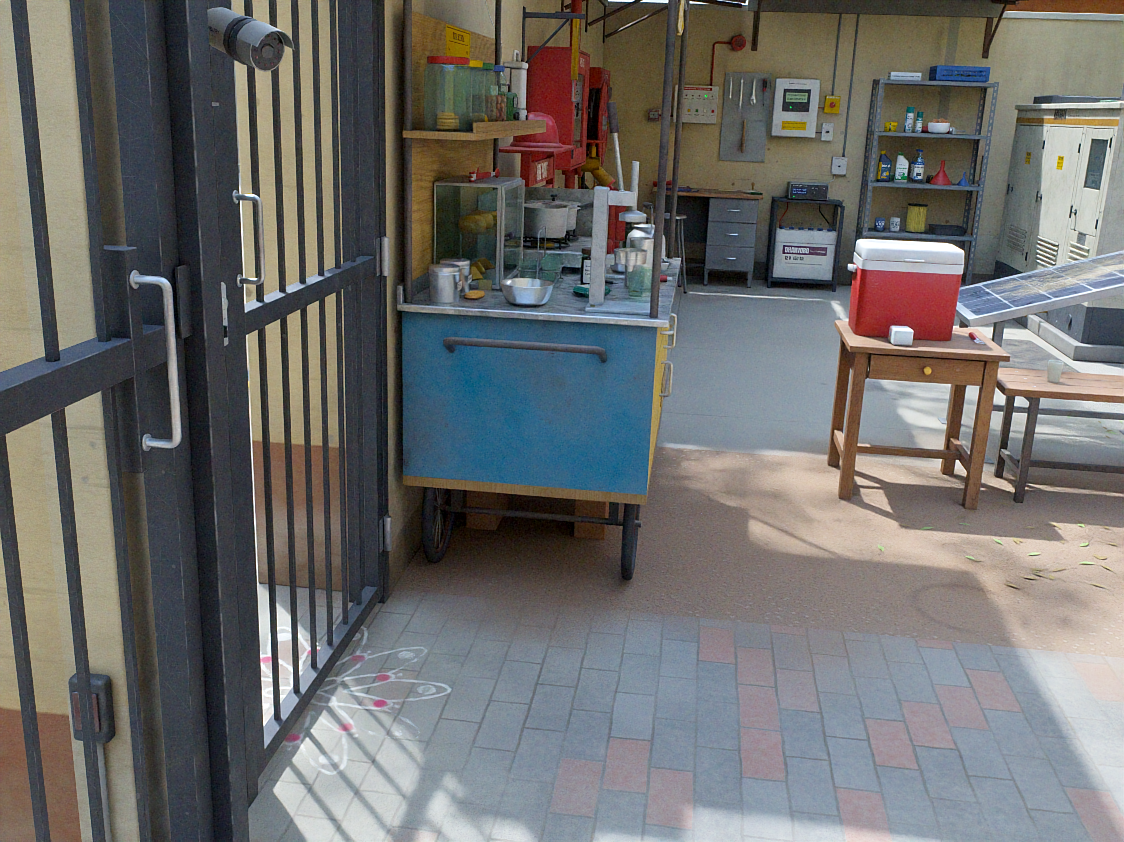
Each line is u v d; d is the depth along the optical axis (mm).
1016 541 3707
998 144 8798
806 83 8732
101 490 1565
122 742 1681
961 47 8641
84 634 1358
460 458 3034
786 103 8791
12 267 1489
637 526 3264
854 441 3992
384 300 2861
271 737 2288
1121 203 6378
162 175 1432
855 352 3909
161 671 1623
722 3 8688
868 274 3976
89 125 1288
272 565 2250
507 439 3000
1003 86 8676
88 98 1282
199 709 1663
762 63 8877
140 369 1411
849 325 4208
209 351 1542
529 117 4690
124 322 1380
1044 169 7576
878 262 3957
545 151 4434
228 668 1688
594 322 2856
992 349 3898
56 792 1725
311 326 2936
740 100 8925
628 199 2852
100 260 1333
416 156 2943
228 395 1937
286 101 2779
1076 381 4111
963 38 8621
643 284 3305
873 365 3900
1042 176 7610
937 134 8461
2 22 1398
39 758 1279
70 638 1642
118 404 1413
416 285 3056
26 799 1737
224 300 1826
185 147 1457
